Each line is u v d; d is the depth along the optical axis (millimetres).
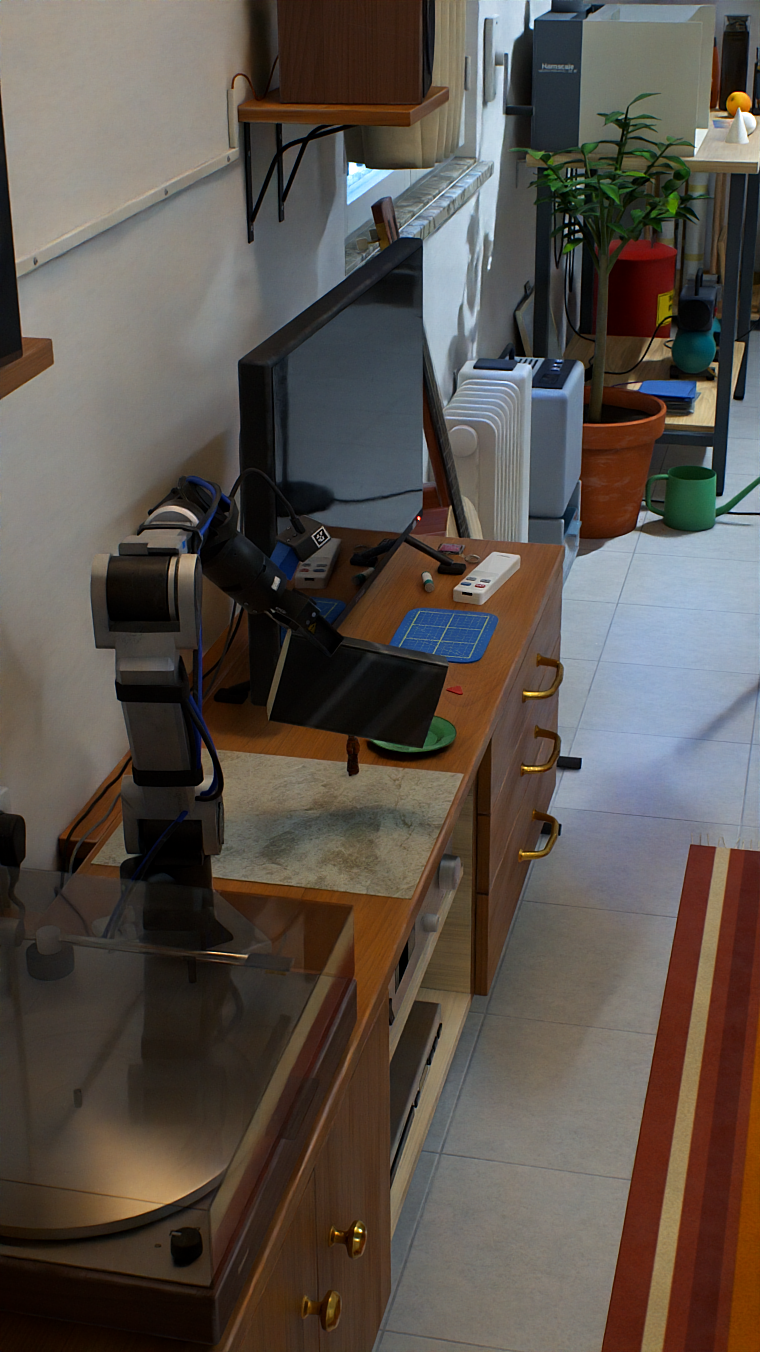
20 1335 1431
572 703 3784
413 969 2217
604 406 4773
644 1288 2268
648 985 2865
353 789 2234
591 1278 2290
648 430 4528
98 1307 1409
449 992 2568
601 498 4591
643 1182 2445
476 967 2571
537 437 4091
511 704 2570
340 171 3103
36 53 1902
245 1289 1475
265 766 2290
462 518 3220
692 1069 2665
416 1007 2439
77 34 1999
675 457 5243
